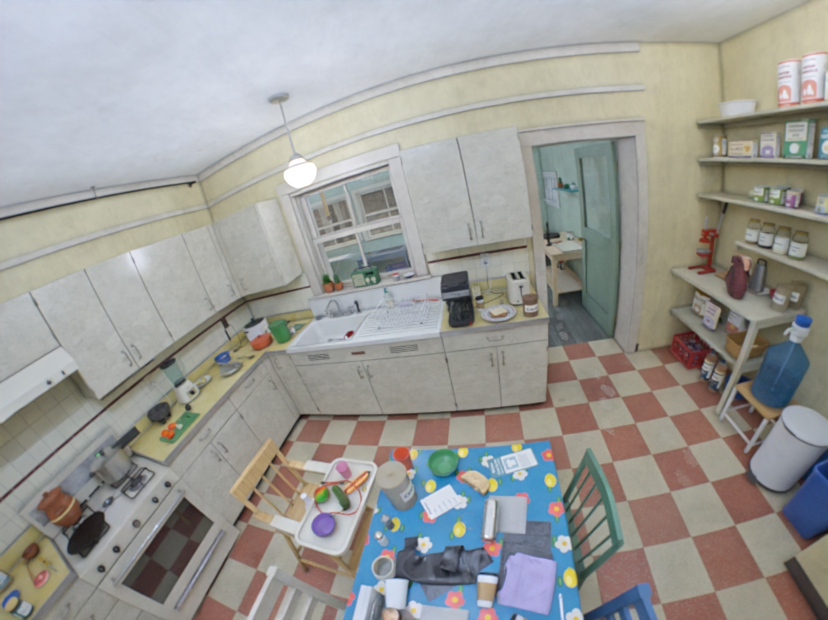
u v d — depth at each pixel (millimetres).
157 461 1317
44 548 686
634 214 1897
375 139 1983
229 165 2237
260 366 2324
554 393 2301
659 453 1454
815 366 918
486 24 1100
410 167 1757
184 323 1869
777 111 759
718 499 1021
